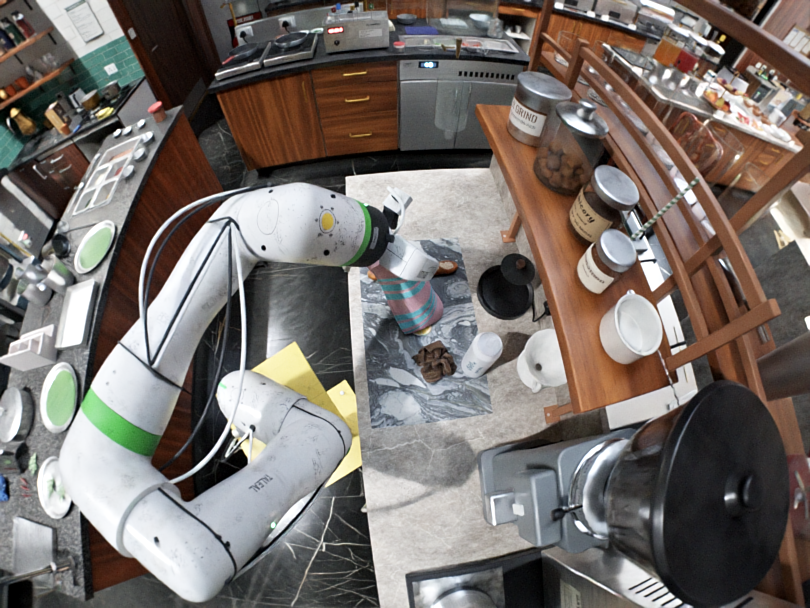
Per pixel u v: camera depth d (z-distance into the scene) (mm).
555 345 698
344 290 1957
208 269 404
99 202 1210
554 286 433
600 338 396
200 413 1648
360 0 2430
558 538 345
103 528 219
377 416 808
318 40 1720
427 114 2012
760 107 1981
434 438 787
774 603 144
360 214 456
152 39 1857
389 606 602
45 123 1634
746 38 183
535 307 926
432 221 1044
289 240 377
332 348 1817
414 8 2574
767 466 163
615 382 377
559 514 321
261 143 2053
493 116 589
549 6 544
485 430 792
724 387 199
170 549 228
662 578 145
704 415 191
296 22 1707
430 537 684
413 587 593
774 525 140
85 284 951
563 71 643
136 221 1200
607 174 379
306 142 2129
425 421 803
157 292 1383
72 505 626
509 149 546
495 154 563
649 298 427
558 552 576
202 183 1863
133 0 1452
